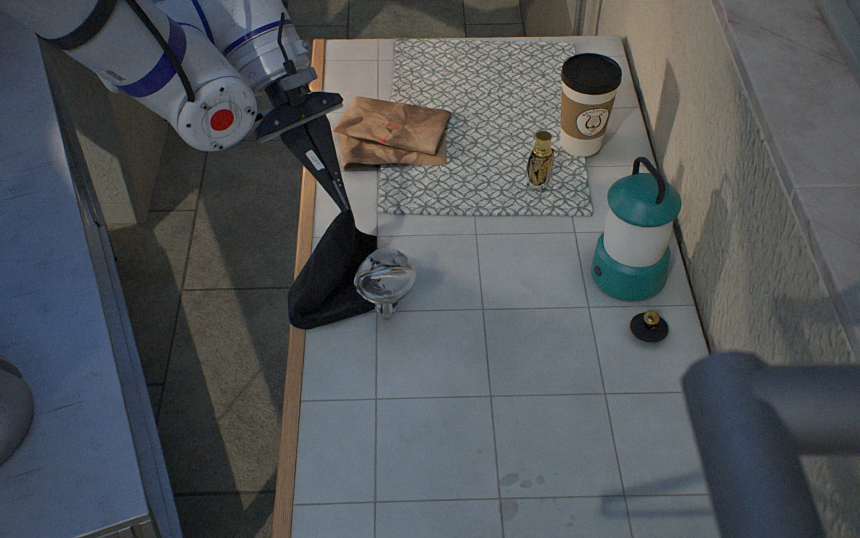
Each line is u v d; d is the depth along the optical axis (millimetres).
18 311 1420
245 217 2814
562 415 1305
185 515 2185
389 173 1616
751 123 1231
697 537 1191
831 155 1136
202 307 2586
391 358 1365
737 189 1285
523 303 1436
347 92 1767
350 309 1408
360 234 1499
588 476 1244
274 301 2602
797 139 1154
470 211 1558
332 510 1208
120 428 1289
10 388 1263
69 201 1573
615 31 1994
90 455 1262
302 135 1341
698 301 1463
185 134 1178
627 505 1218
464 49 1852
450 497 1222
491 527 1195
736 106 1285
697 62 1449
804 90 1217
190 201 2855
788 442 265
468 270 1479
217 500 2209
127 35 1067
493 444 1274
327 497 1220
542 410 1310
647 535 1192
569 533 1192
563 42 1877
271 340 2514
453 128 1696
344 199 1356
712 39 1379
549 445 1274
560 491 1229
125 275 2659
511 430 1288
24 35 1871
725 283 1339
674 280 1469
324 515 1204
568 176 1616
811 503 254
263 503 2205
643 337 1376
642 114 1780
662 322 1394
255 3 1298
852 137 1157
